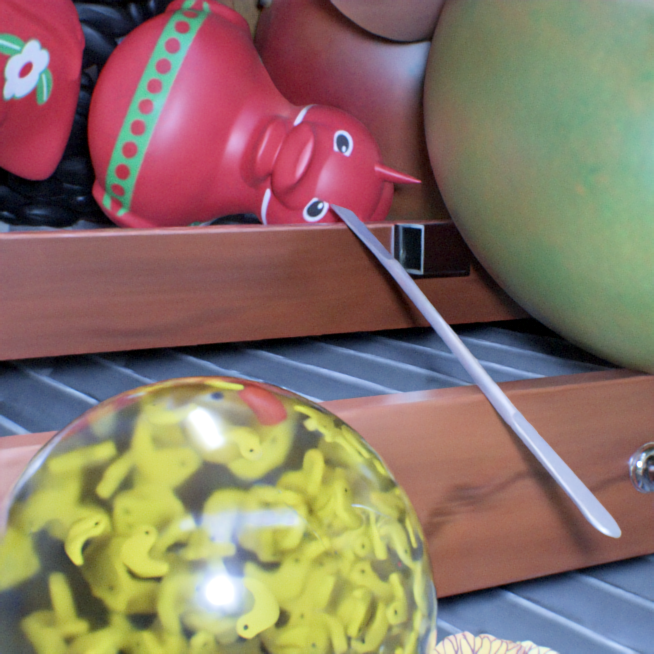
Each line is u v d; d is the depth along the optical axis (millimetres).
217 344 444
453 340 281
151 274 315
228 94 365
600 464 285
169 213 375
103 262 308
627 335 271
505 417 257
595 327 276
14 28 343
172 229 318
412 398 262
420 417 259
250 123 369
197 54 360
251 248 328
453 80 294
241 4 496
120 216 376
